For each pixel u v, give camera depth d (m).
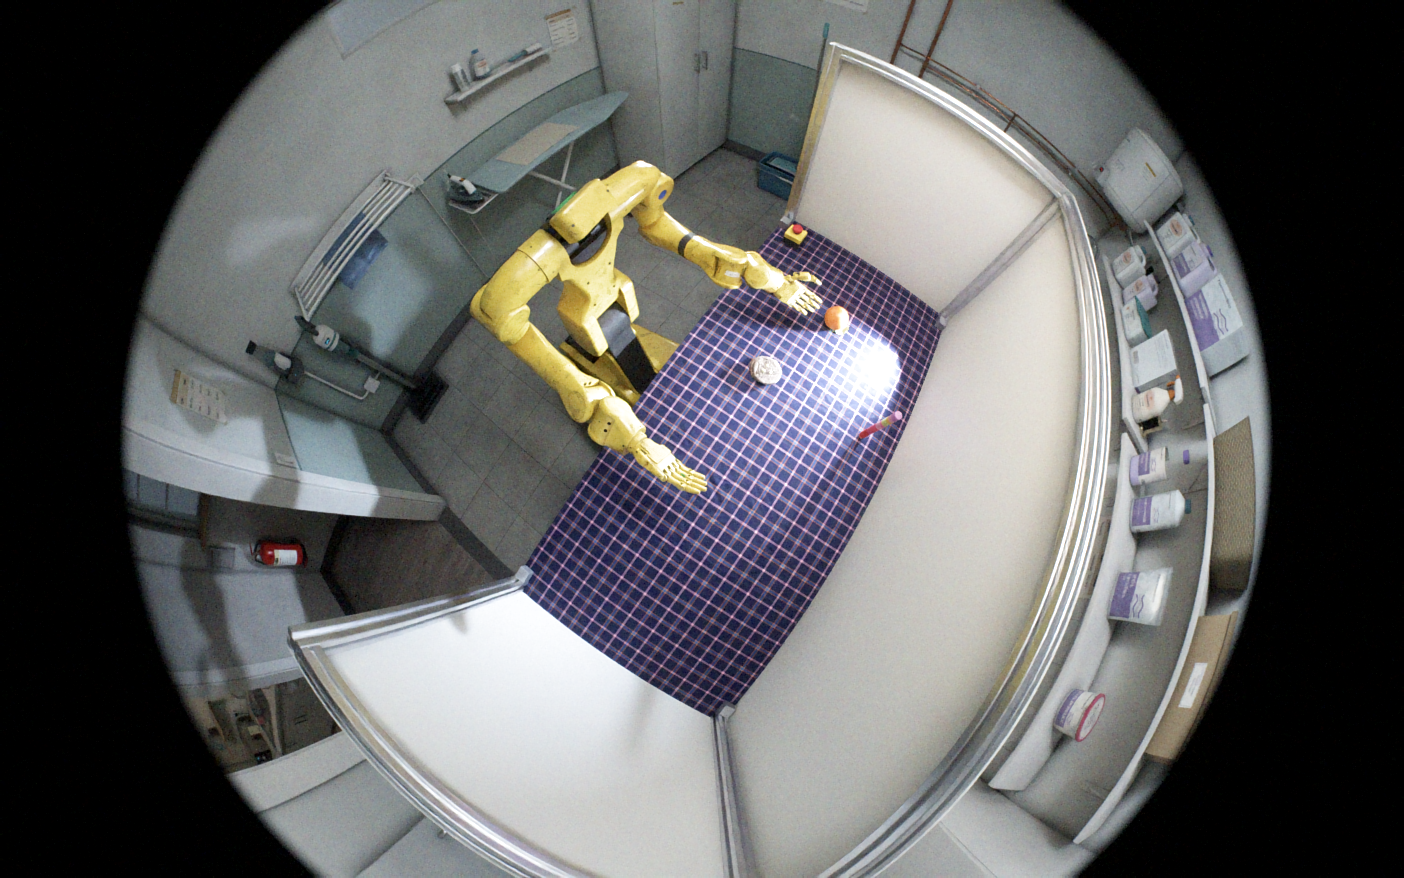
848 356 1.143
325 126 0.403
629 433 0.768
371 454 1.463
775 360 1.111
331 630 0.285
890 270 1.189
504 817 0.245
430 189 1.176
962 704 0.292
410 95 0.658
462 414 1.917
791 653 0.866
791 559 1.012
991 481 0.521
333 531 1.631
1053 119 0.575
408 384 1.749
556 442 1.884
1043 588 0.259
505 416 1.914
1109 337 0.819
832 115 0.742
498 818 0.237
